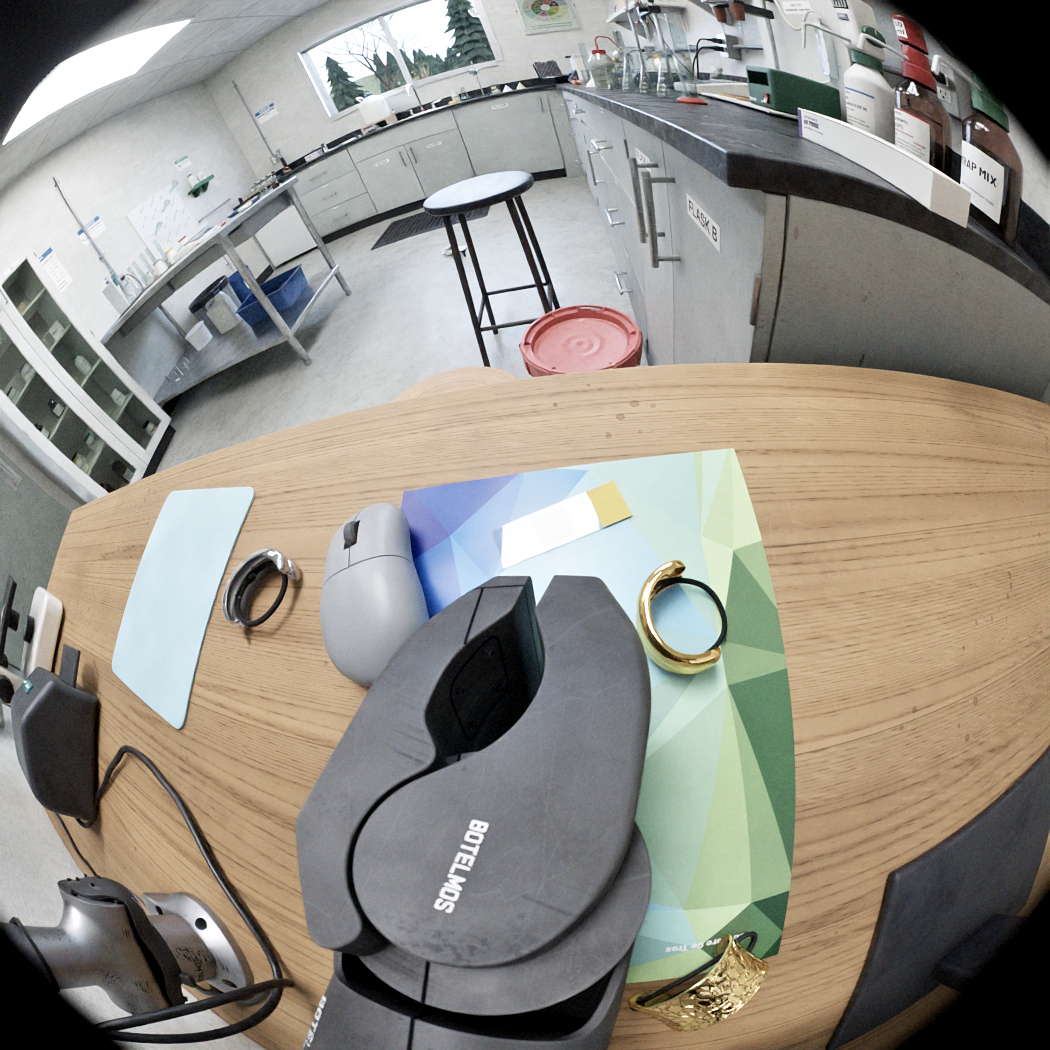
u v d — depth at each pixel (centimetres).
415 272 206.4
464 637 11.0
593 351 103.5
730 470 22.6
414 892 5.1
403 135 212.5
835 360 29.5
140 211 143.2
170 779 21.1
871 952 5.6
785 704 16.1
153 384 206.9
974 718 10.7
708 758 16.1
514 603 12.6
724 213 27.0
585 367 101.3
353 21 114.3
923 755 11.6
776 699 16.4
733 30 39.3
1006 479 15.2
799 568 19.0
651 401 26.4
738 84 42.2
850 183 14.2
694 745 16.6
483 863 5.5
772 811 13.8
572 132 193.6
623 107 35.7
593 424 26.5
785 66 26.8
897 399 21.5
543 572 22.6
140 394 170.7
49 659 31.7
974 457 17.3
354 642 19.4
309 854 5.6
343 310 206.4
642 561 21.5
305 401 168.9
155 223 163.3
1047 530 11.5
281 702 22.5
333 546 23.1
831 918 9.0
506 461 26.8
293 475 31.7
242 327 197.9
